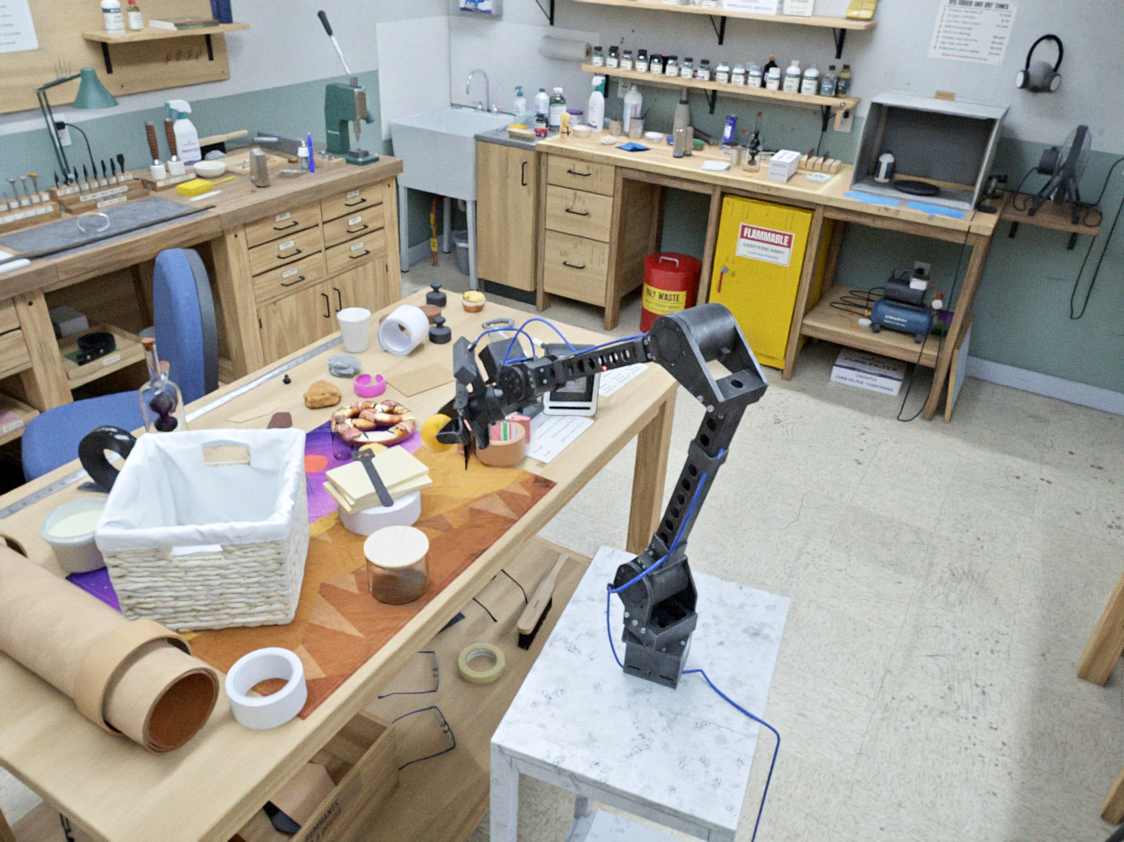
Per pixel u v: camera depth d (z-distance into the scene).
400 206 4.839
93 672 1.074
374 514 1.492
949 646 2.603
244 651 1.272
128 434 1.530
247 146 3.841
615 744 1.178
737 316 4.075
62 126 3.114
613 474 3.323
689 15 4.148
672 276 4.213
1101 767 2.246
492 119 4.812
